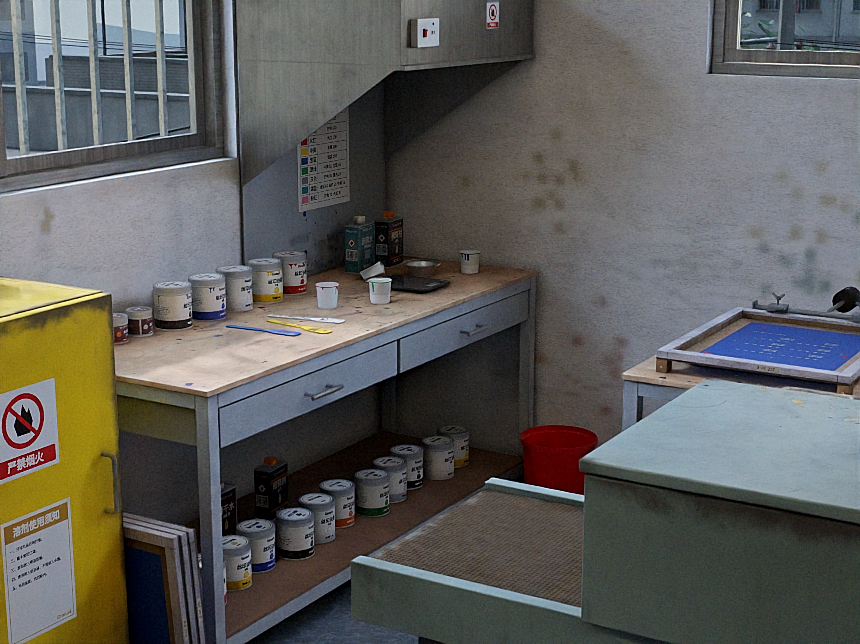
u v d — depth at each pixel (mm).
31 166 3937
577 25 4777
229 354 3882
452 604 2282
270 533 4116
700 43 4574
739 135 4567
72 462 3364
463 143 5087
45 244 3890
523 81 4919
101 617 3513
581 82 4810
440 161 5150
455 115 5081
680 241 4740
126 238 4156
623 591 2098
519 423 5106
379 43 4200
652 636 2088
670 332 4822
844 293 4330
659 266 4795
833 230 4473
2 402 3156
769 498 1953
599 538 2101
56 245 3925
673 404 2362
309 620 4190
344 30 4253
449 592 2280
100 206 4051
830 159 4435
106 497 3477
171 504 4469
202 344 3988
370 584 2359
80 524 3412
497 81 4970
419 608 2317
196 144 4509
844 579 1921
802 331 4076
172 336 4077
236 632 3765
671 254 4765
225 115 4529
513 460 5085
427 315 4394
